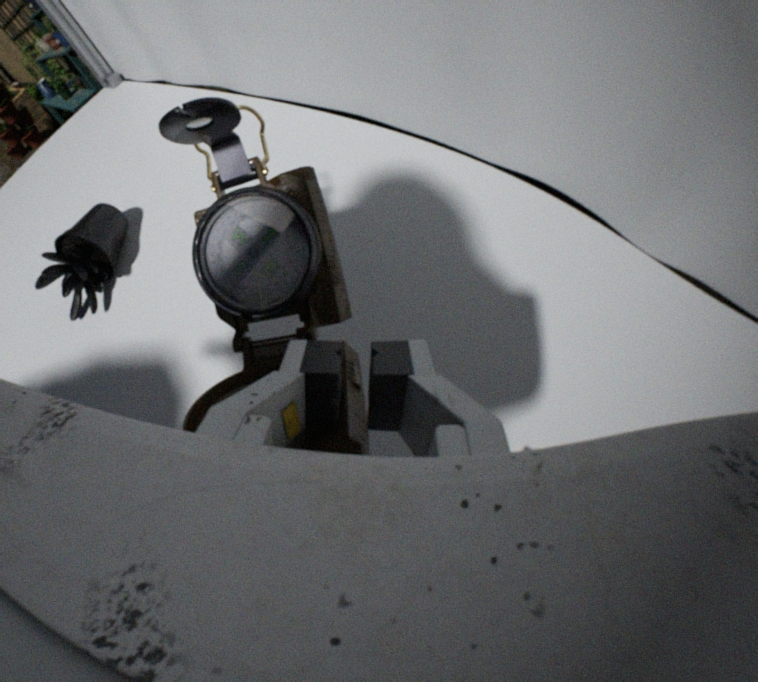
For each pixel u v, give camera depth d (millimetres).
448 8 132
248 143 340
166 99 500
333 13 212
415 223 202
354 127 277
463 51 146
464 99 173
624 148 75
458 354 148
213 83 446
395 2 161
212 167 347
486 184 182
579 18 63
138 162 430
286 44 279
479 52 136
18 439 57
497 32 115
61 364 303
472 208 182
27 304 386
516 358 125
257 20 278
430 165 216
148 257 322
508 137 159
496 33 116
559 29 78
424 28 159
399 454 140
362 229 223
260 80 354
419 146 230
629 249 91
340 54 242
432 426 52
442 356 153
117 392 255
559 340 111
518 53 112
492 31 117
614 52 55
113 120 558
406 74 202
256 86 369
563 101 104
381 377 65
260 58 323
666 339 55
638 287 80
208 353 236
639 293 78
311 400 76
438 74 178
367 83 243
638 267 83
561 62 90
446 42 153
